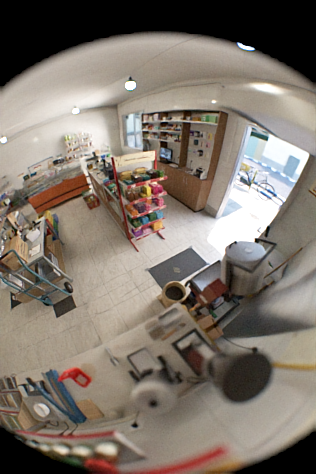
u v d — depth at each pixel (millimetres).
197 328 791
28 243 1340
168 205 3020
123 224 1985
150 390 335
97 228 2560
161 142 2451
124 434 218
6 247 995
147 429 251
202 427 184
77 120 2520
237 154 1529
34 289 1510
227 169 1870
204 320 1165
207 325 1136
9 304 1481
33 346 1177
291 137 250
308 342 258
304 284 662
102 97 1573
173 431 205
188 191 2593
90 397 463
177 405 417
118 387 541
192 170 2401
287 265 1522
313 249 936
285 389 157
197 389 505
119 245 2301
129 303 1725
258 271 802
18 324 1318
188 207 2959
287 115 101
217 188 2306
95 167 2623
